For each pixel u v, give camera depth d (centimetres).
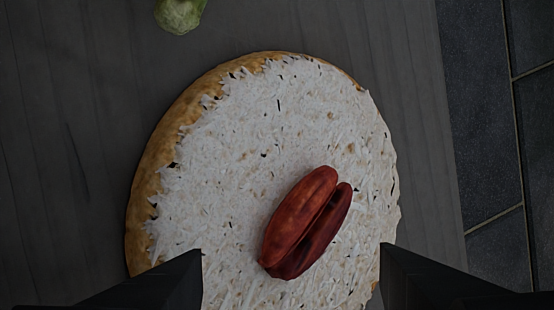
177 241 27.6
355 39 31.6
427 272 24.3
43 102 26.4
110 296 23.2
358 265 31.1
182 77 28.5
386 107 32.6
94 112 27.3
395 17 32.3
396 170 31.6
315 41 30.8
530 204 153.8
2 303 26.5
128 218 28.0
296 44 30.4
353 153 30.4
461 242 35.1
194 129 27.7
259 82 28.4
